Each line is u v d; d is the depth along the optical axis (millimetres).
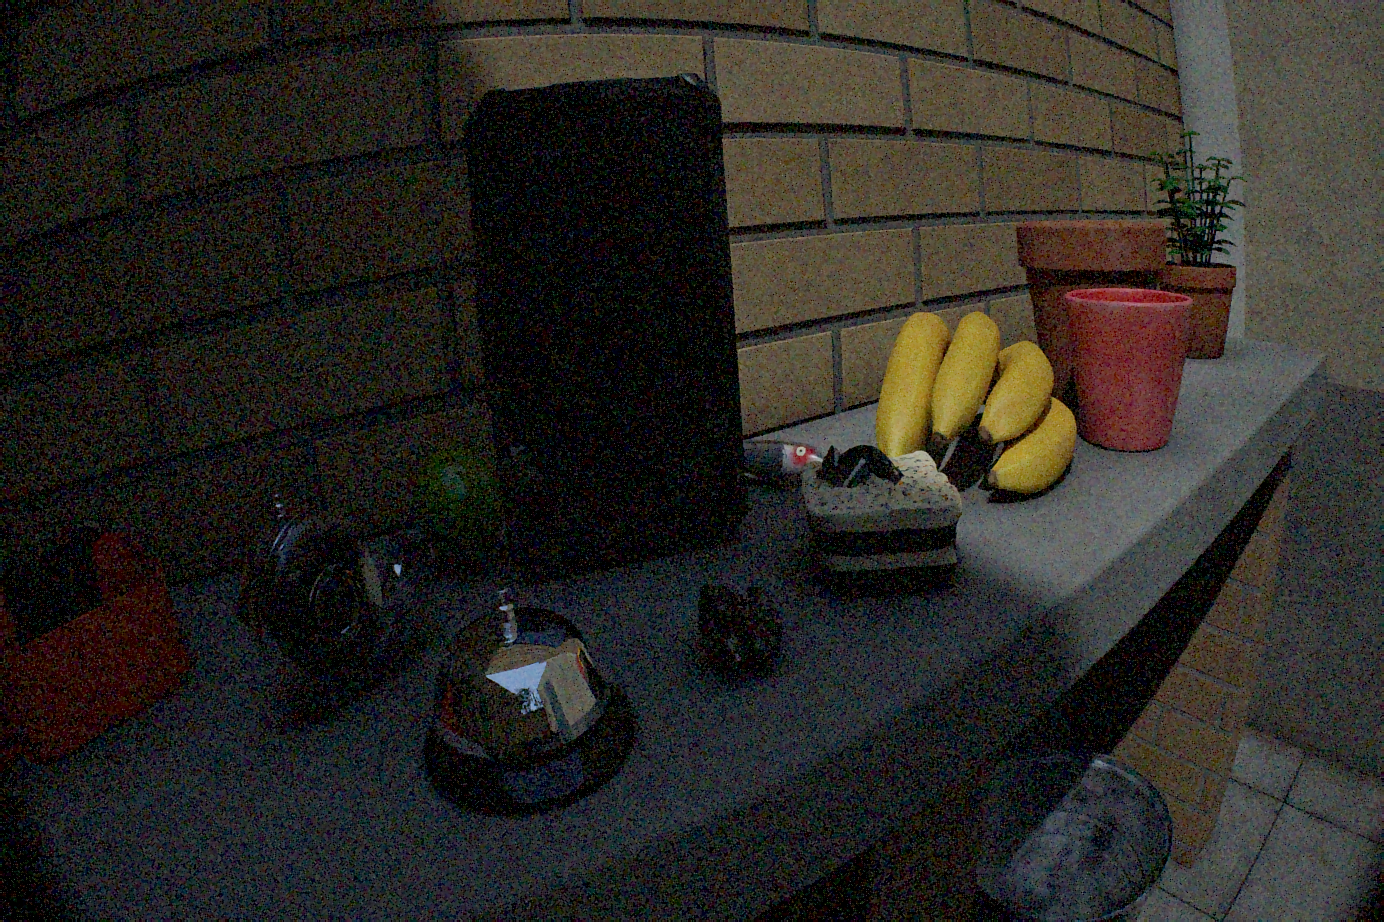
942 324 494
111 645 234
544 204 354
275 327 415
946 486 336
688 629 326
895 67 658
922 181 691
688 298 386
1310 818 752
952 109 703
